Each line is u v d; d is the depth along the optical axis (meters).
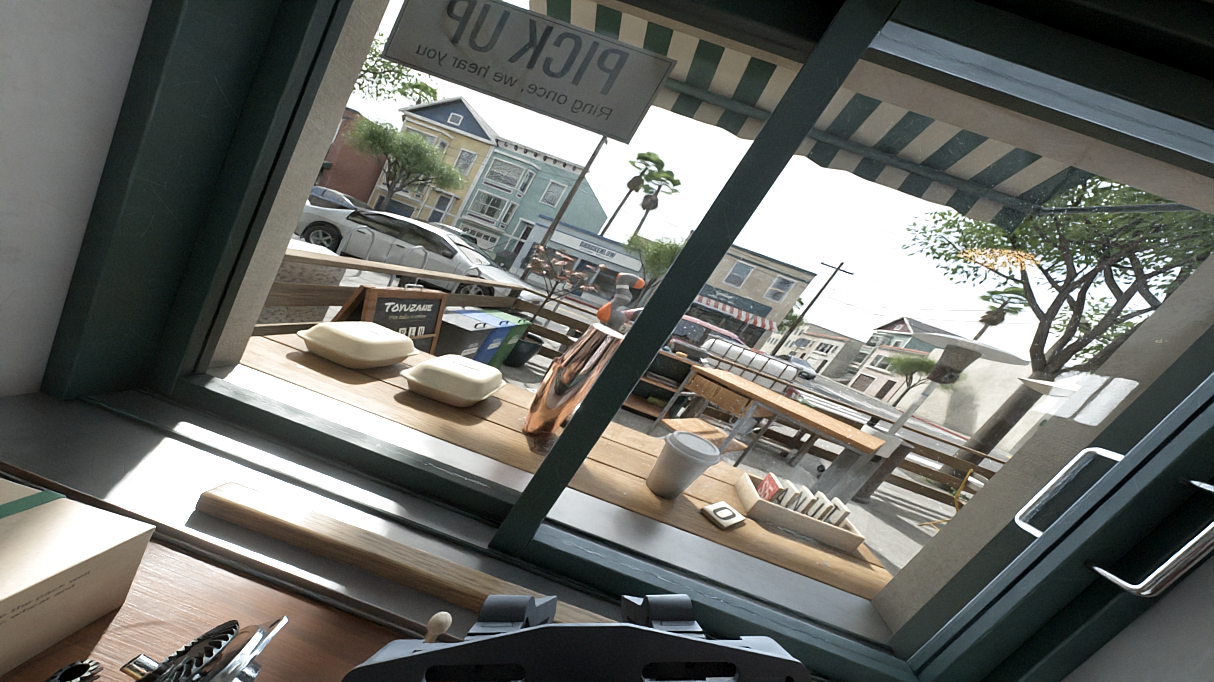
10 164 0.272
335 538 0.296
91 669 0.190
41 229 0.302
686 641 0.125
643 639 0.124
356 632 0.263
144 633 0.223
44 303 0.328
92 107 0.289
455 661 0.118
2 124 0.260
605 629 0.125
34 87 0.263
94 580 0.204
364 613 0.277
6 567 0.178
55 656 0.201
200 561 0.272
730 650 0.124
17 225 0.291
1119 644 0.302
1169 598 0.294
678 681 0.121
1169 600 0.293
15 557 0.183
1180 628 0.282
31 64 0.256
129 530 0.213
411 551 0.309
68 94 0.276
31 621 0.185
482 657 0.119
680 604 0.162
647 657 0.122
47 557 0.187
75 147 0.293
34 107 0.267
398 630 0.276
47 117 0.274
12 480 0.283
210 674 0.182
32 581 0.176
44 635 0.196
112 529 0.210
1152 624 0.294
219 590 0.258
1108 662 0.302
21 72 0.255
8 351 0.326
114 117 0.302
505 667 0.128
